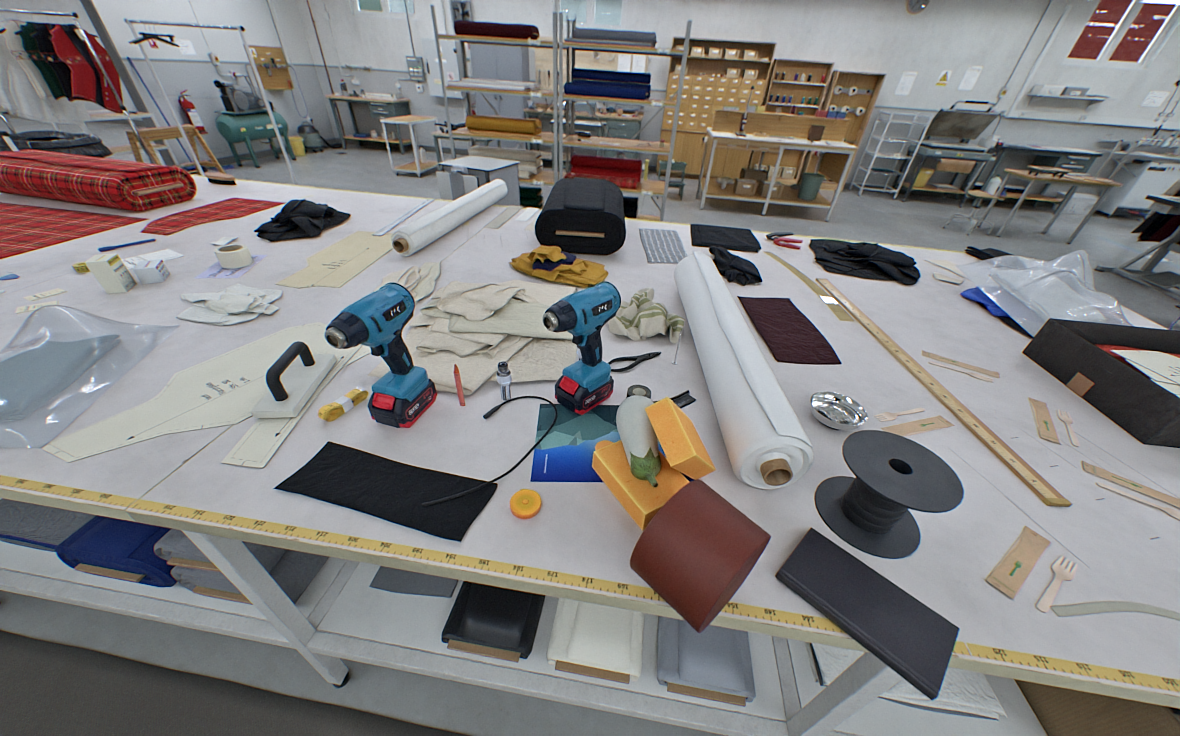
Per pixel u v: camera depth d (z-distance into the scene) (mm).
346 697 1183
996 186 6821
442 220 1620
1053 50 6190
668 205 5927
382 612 1089
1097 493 760
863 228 5529
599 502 682
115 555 1022
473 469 722
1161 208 4121
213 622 1048
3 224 1505
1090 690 523
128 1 5022
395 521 625
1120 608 586
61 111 3956
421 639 1043
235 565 798
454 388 884
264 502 646
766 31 6528
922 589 593
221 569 804
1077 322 1099
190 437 744
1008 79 6441
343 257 1439
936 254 1852
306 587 1085
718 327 933
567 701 976
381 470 701
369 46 7413
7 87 3625
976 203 6979
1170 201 4058
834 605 551
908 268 1652
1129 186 6657
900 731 948
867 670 693
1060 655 533
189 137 5149
